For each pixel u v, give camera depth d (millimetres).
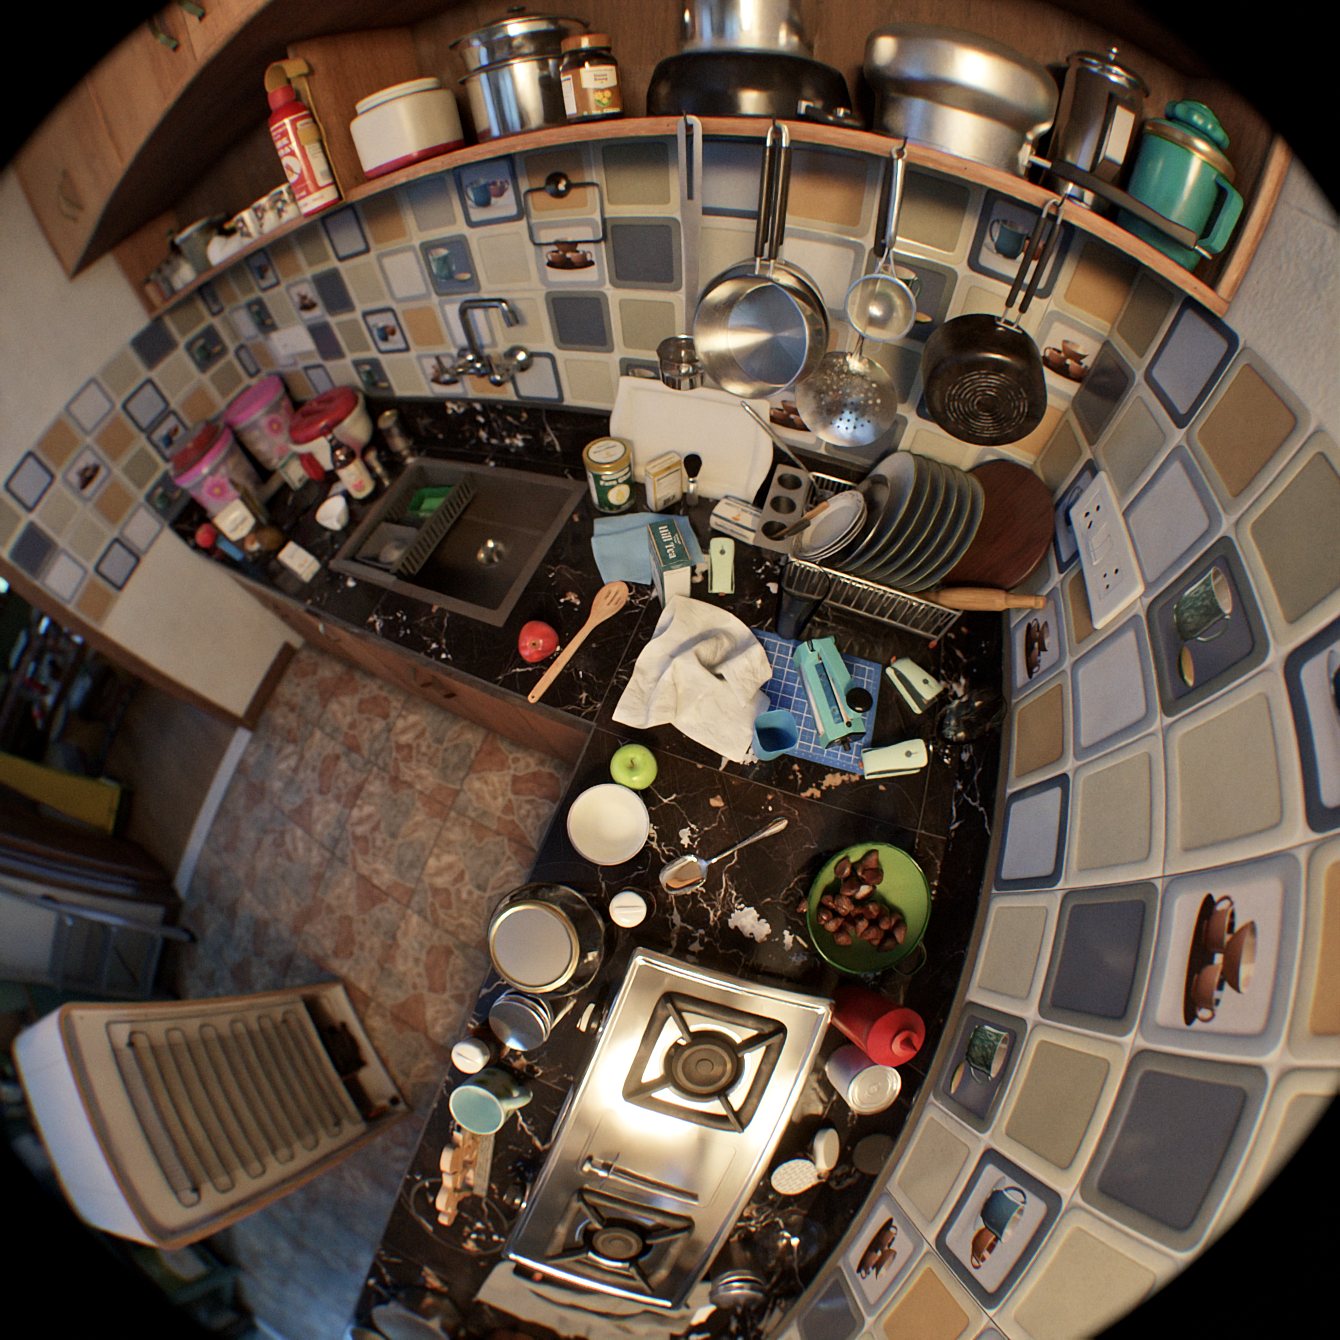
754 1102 423
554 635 830
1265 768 146
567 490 1089
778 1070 451
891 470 763
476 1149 444
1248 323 129
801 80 218
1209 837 186
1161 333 273
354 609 959
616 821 713
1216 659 225
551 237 639
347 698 1710
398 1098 961
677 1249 300
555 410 1027
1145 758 299
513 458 1155
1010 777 558
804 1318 174
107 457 731
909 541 712
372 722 1655
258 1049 679
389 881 1369
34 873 544
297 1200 645
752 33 186
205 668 1356
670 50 292
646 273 669
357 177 393
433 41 267
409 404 1146
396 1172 822
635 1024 496
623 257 650
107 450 722
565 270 700
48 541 600
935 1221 196
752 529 931
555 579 953
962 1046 378
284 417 1198
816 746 759
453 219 624
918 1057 429
